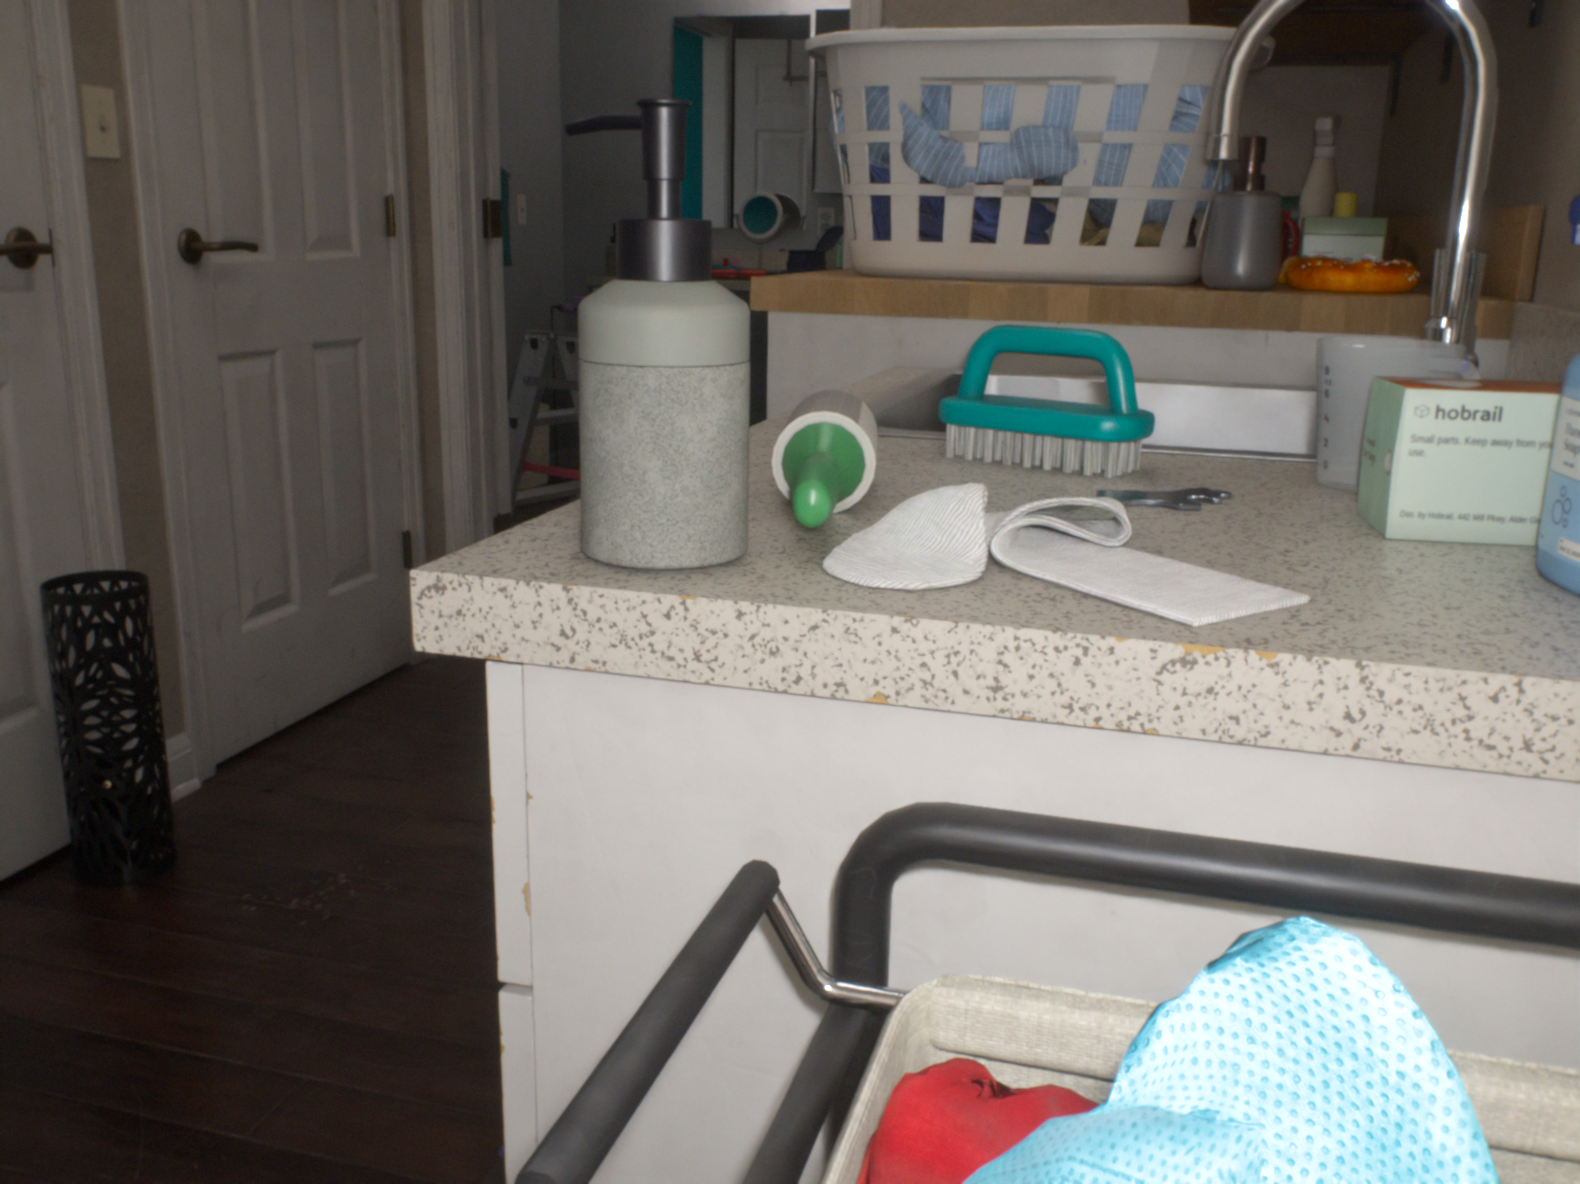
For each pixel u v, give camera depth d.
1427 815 0.508
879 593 0.567
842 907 0.519
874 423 0.800
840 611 0.540
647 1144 0.643
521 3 5.246
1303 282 1.482
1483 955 0.515
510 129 5.252
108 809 2.328
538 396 3.759
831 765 0.570
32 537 2.220
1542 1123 0.438
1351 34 2.204
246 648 2.765
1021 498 0.775
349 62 2.918
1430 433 0.673
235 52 2.579
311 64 2.800
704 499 0.590
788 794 0.579
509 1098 0.661
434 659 3.422
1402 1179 0.233
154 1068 1.759
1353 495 0.806
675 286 0.575
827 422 0.712
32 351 2.186
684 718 0.584
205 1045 1.811
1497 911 0.451
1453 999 0.522
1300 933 0.243
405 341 3.204
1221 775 0.526
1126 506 0.759
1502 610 0.561
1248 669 0.502
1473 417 0.668
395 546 3.261
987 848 0.495
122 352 2.372
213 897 2.204
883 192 1.549
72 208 2.224
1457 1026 0.524
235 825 2.467
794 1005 0.603
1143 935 0.550
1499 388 0.679
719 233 5.581
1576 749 0.477
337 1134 1.640
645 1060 0.385
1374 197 2.647
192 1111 1.676
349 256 2.985
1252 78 2.661
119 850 2.239
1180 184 1.476
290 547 2.885
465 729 2.956
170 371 2.472
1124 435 0.836
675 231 0.573
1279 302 1.388
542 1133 0.658
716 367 0.579
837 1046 0.485
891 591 0.571
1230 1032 0.250
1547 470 0.668
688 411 0.577
